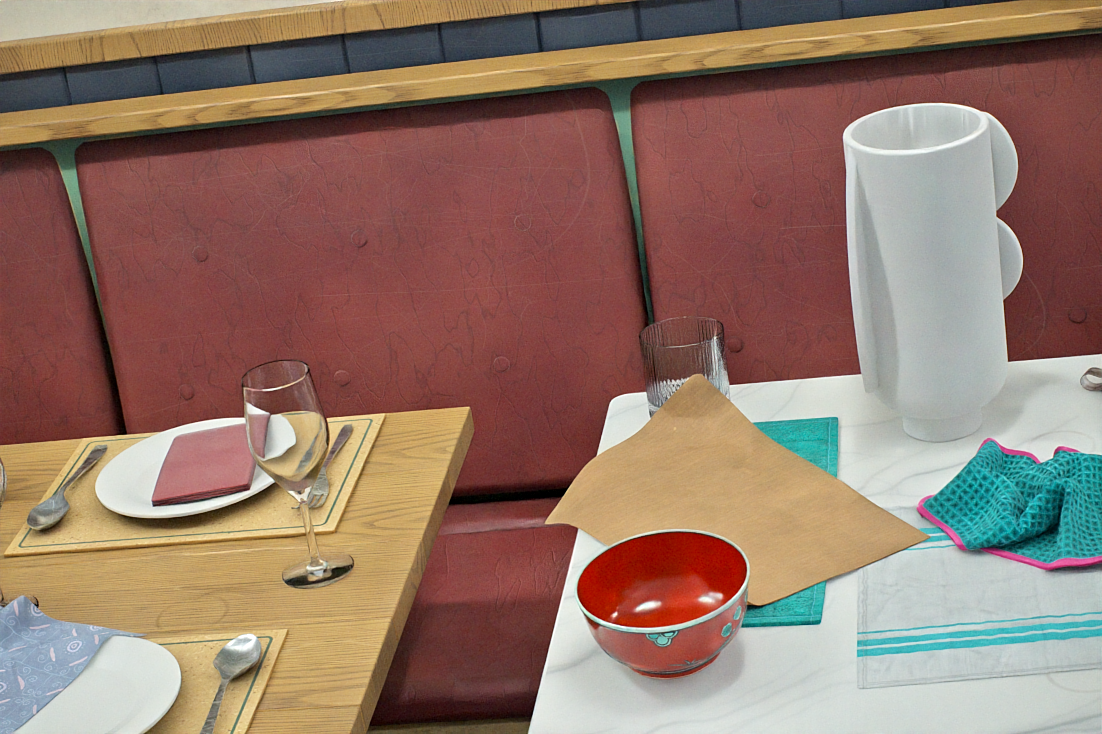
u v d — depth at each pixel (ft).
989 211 6.762
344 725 6.111
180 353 9.153
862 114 8.464
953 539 6.485
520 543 8.853
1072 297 8.561
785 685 5.959
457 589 8.598
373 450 7.634
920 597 6.248
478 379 9.004
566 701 6.050
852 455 7.078
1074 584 6.187
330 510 7.249
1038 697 5.731
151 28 8.791
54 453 8.006
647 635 5.891
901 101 8.428
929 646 6.016
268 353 9.099
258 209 8.918
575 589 6.096
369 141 8.769
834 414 7.356
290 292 9.005
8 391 9.315
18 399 9.320
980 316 6.830
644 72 8.398
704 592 6.272
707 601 6.254
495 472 9.115
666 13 8.551
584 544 6.820
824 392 7.514
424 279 8.909
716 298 8.763
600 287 8.816
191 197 8.943
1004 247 6.961
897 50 8.384
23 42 8.893
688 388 7.310
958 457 6.960
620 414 7.598
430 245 8.862
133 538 7.280
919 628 6.105
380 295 8.955
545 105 8.626
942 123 6.944
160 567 7.101
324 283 8.973
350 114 8.758
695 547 6.273
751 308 8.755
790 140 8.533
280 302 9.024
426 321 8.961
